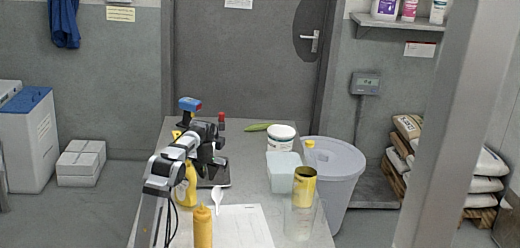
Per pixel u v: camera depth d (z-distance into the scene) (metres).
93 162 3.292
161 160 1.229
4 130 2.958
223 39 3.593
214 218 1.645
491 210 3.150
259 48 3.641
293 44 3.642
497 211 3.156
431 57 3.481
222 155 2.077
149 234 1.175
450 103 0.635
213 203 1.731
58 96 3.445
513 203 2.862
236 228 1.602
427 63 3.502
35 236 2.780
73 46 3.202
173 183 1.193
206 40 3.589
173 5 3.425
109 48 3.313
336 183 2.694
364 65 3.480
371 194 3.352
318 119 3.704
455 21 0.627
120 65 3.372
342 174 2.667
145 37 3.294
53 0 3.015
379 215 3.254
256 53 3.657
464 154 0.670
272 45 3.636
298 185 1.653
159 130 3.614
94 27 3.242
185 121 2.298
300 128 3.962
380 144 3.783
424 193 0.703
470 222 3.249
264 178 1.922
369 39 3.395
